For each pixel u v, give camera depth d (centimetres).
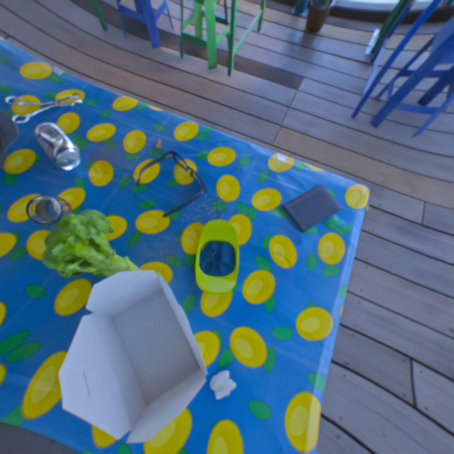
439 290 130.0
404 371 114.4
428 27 215.9
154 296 51.8
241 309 51.4
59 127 63.3
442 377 114.9
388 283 130.0
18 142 66.7
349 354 115.7
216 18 192.0
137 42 204.6
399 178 158.4
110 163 65.2
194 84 186.8
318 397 45.7
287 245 57.6
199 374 43.3
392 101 161.1
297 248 57.4
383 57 206.2
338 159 162.8
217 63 198.3
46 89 75.0
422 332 121.2
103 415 35.2
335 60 204.9
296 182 64.9
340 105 183.5
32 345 47.6
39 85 75.4
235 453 42.3
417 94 189.6
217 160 66.9
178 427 43.2
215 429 43.2
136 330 49.0
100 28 208.0
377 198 151.4
